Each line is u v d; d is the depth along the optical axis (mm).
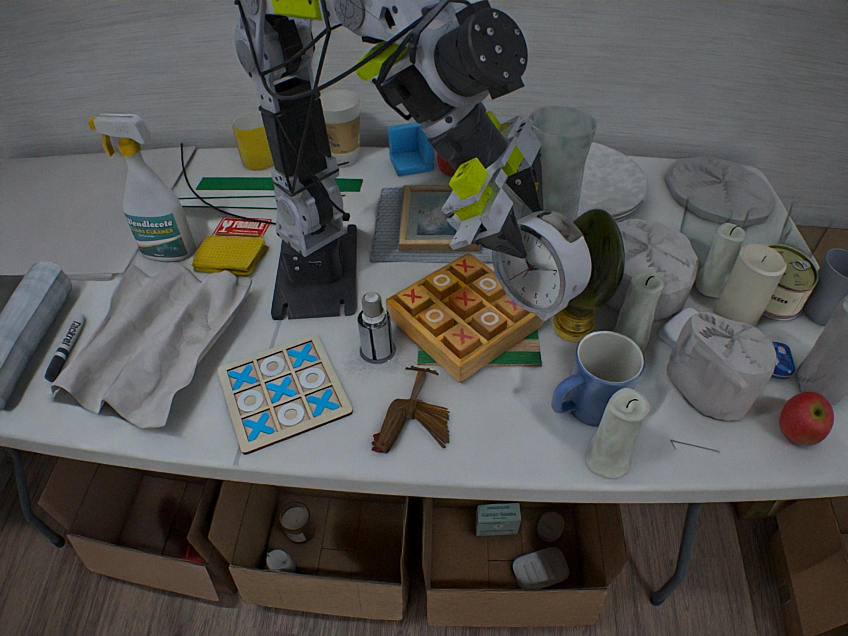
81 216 1056
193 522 1024
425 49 448
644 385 760
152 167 1171
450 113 502
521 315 805
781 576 1197
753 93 1073
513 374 779
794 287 793
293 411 738
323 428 723
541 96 1132
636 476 665
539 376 775
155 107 1197
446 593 1058
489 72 423
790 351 770
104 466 1274
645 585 1247
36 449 723
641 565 1282
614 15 998
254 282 917
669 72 1066
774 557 1246
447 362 763
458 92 463
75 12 1032
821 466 655
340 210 804
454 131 509
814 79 1030
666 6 973
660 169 1135
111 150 833
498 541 1339
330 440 711
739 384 651
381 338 764
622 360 715
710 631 1154
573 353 802
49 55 1102
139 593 1236
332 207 803
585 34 1031
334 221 871
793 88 1052
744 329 682
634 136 1177
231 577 1217
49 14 1032
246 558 1187
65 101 1186
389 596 1086
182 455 694
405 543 1066
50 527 1341
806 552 1061
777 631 1133
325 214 801
